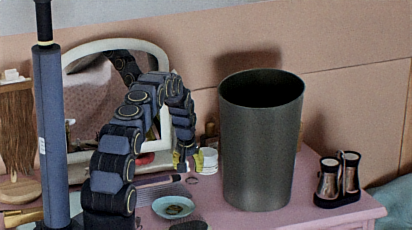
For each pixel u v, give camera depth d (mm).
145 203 2176
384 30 2541
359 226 2127
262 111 1952
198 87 2450
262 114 1956
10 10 2101
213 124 2356
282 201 2116
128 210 1571
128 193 1562
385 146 2711
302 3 2432
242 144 2019
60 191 1614
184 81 2430
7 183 2281
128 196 1563
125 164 1562
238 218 2094
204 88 2460
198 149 2170
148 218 2116
